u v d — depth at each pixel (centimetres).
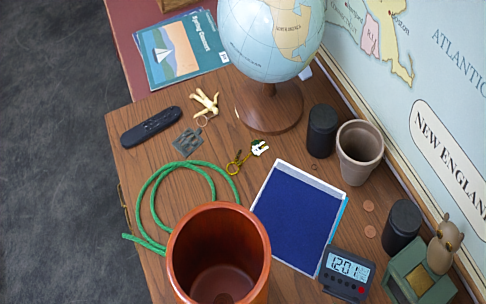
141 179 104.3
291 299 86.0
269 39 89.1
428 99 80.7
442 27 71.5
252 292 68.2
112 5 183.4
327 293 85.9
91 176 215.8
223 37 96.1
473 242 76.7
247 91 116.5
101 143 228.3
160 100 119.6
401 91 88.7
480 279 76.5
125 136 110.4
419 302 75.5
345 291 85.1
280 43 89.5
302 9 88.6
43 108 245.6
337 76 113.4
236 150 108.6
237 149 108.8
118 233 196.6
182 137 111.0
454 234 70.0
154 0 183.7
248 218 76.4
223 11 93.5
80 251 191.1
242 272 88.1
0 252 190.0
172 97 120.1
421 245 82.3
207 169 105.5
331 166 104.9
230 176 104.2
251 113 112.4
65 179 215.0
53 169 218.9
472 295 83.4
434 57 75.8
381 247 91.7
